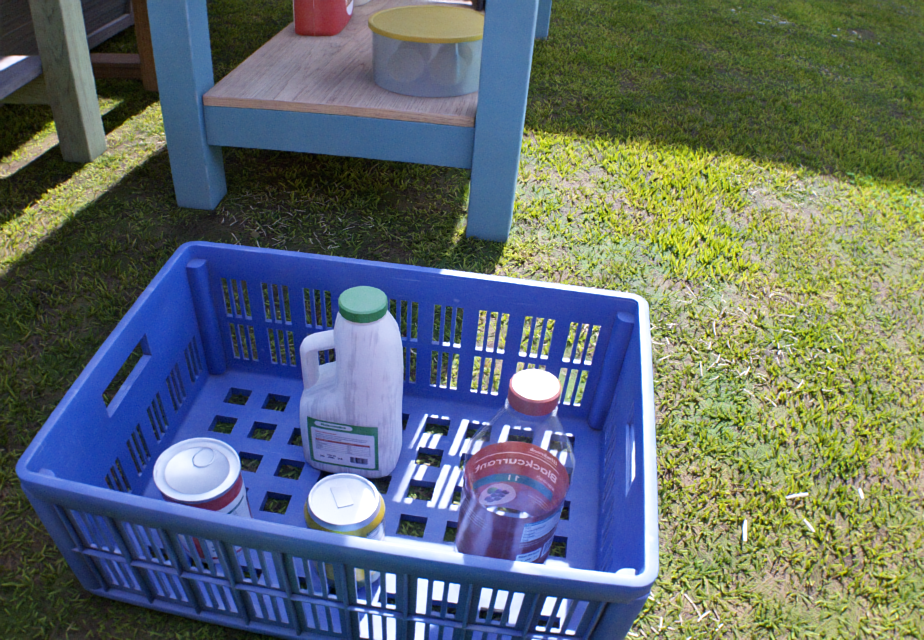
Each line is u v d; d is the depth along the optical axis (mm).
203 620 626
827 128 1599
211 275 790
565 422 845
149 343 710
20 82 1143
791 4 2619
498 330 779
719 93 1708
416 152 1078
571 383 912
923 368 961
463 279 742
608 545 649
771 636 645
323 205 1207
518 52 941
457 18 1090
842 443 844
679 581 697
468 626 554
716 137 1487
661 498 778
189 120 1081
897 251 1204
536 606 525
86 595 650
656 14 2255
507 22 916
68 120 1255
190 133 1096
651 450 573
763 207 1283
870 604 670
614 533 631
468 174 1317
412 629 581
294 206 1200
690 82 1764
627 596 486
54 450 565
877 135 1620
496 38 933
